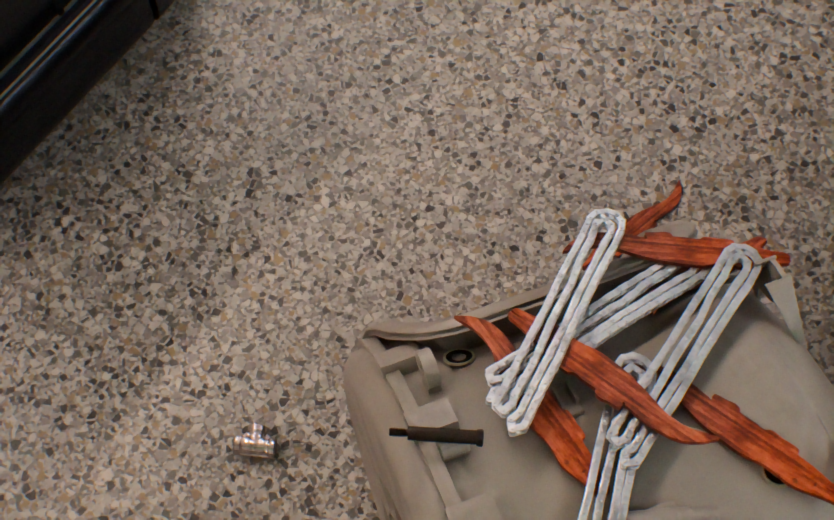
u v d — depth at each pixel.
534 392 0.817
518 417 0.803
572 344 0.849
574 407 0.841
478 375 0.882
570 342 0.849
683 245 0.916
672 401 0.822
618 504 0.779
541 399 0.818
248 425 1.344
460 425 0.843
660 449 0.819
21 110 1.389
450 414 0.835
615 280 0.930
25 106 1.391
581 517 0.772
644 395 0.818
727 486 0.806
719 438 0.815
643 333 0.892
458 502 0.795
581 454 0.808
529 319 0.866
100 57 1.468
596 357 0.841
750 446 0.810
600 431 0.812
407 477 0.825
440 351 0.923
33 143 1.447
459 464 0.819
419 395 0.874
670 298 0.893
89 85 1.483
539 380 0.822
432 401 0.866
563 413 0.827
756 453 0.806
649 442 0.801
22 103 1.386
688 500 0.801
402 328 0.923
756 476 0.810
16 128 1.398
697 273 0.943
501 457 0.821
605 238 0.909
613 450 0.803
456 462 0.821
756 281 0.931
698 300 0.876
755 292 0.943
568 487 0.805
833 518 0.803
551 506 0.798
